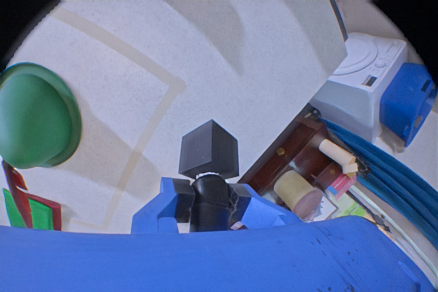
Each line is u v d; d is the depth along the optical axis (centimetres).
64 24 13.6
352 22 64.7
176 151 40.2
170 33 22.5
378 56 56.4
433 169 57.5
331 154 75.4
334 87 83.3
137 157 37.1
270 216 7.7
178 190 6.7
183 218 7.4
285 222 6.5
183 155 8.6
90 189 37.1
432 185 57.0
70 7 12.1
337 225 5.9
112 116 28.8
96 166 34.1
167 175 44.0
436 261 43.8
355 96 73.3
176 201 6.6
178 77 28.8
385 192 76.1
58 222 37.5
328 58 34.7
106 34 18.4
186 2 19.2
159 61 25.4
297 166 86.2
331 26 27.7
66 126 23.8
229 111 38.0
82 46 17.9
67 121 23.8
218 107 36.3
